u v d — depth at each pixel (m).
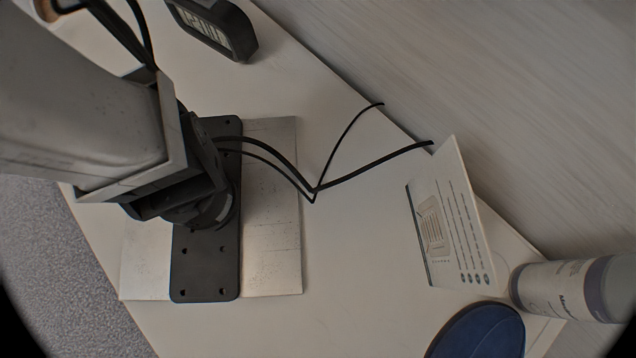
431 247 0.284
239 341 0.287
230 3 0.354
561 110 0.203
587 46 0.161
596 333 0.345
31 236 1.028
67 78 0.118
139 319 0.294
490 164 0.309
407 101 0.350
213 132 0.358
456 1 0.213
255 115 0.386
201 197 0.258
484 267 0.186
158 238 0.320
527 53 0.196
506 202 0.331
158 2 0.471
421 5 0.241
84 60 0.137
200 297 0.288
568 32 0.165
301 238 0.327
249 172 0.348
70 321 0.913
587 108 0.186
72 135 0.114
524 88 0.217
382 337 0.287
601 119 0.182
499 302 0.281
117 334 0.905
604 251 0.251
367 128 0.377
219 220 0.304
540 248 0.335
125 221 0.335
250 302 0.302
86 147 0.126
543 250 0.332
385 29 0.295
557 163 0.237
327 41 0.398
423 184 0.284
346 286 0.307
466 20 0.218
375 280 0.309
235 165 0.341
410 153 0.363
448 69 0.266
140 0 0.474
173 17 0.415
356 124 0.379
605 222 0.231
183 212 0.261
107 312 0.932
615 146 0.184
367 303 0.300
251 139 0.310
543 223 0.301
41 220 1.053
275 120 0.374
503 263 0.311
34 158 0.109
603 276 0.182
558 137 0.220
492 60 0.223
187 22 0.419
